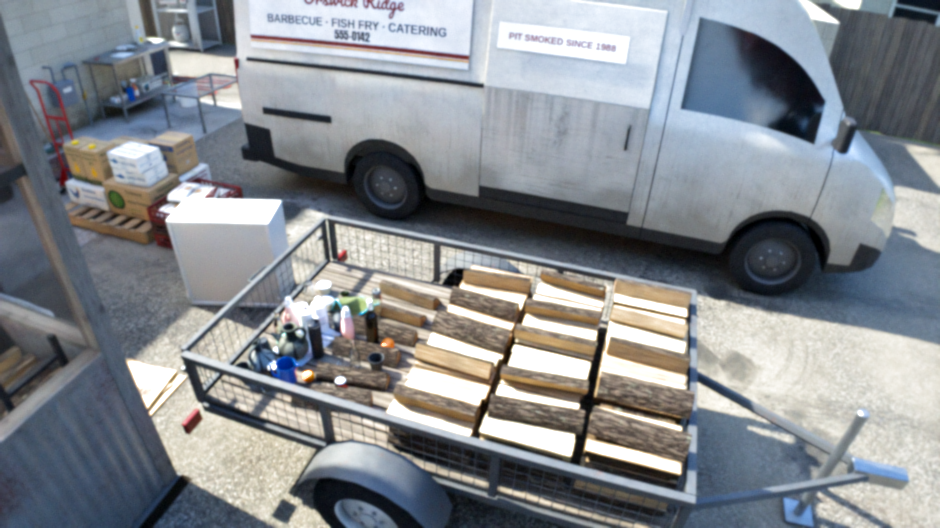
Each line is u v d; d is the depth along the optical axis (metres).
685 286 4.845
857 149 4.031
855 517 3.008
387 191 5.406
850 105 8.486
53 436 2.245
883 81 8.138
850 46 8.043
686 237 4.687
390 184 5.366
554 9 4.141
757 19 3.779
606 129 4.400
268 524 2.895
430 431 2.401
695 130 4.214
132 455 2.742
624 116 4.301
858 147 4.046
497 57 4.397
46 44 6.639
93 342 2.415
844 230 4.233
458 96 4.655
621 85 4.206
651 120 4.282
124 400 2.622
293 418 2.847
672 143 4.307
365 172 5.353
